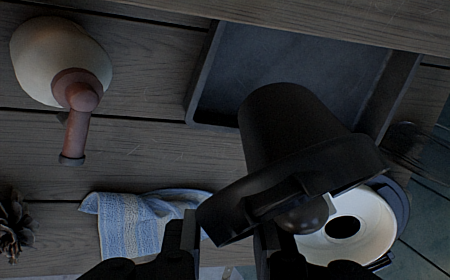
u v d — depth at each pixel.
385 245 0.257
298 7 0.460
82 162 0.436
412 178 1.178
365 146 0.184
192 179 0.768
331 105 0.793
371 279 0.171
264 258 0.190
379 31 0.503
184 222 0.208
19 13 0.579
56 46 0.466
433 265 1.067
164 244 0.198
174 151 0.734
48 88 0.461
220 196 0.178
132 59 0.651
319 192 0.165
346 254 0.269
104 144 0.690
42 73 0.459
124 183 0.729
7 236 0.626
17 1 0.581
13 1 0.574
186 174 0.760
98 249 0.764
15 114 0.629
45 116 0.643
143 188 0.744
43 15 0.589
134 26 0.632
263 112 0.336
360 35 0.497
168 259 0.179
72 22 0.561
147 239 0.785
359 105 0.813
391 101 0.777
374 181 0.251
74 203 0.715
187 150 0.741
